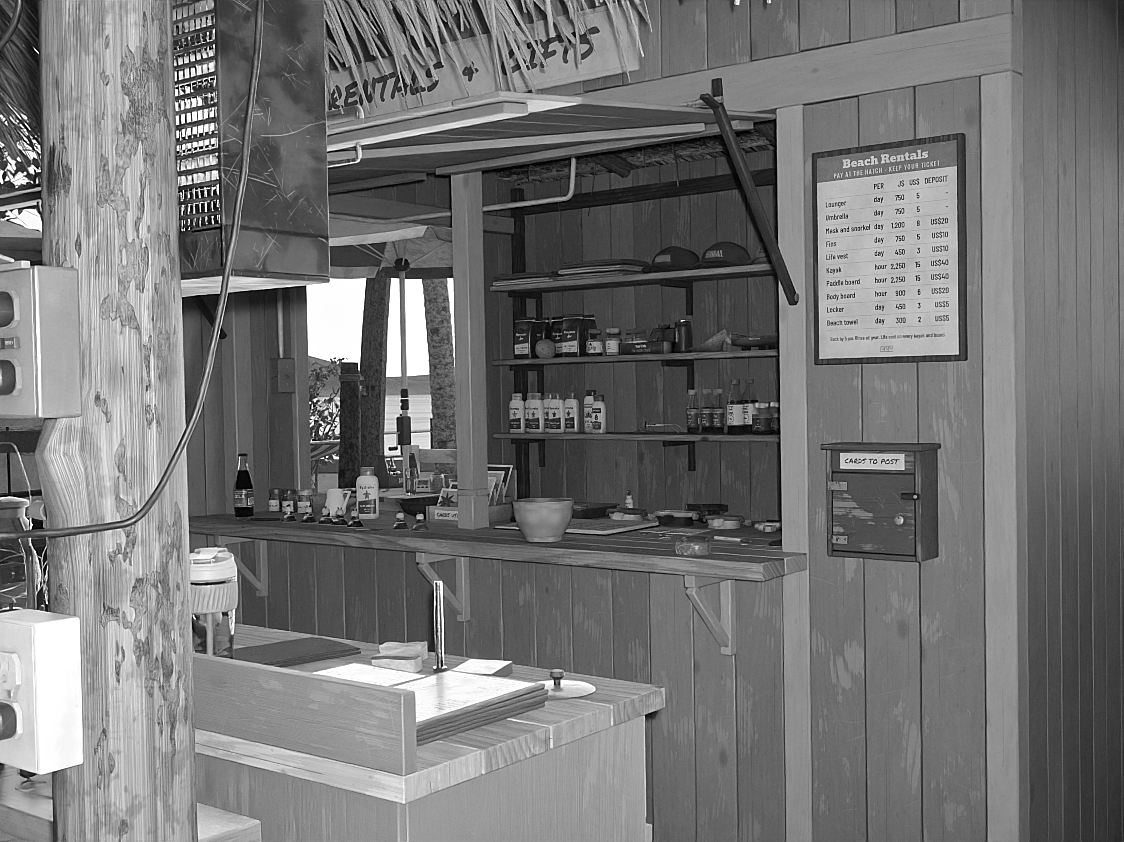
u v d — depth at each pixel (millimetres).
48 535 1030
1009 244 2776
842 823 3058
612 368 5292
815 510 3074
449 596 3676
